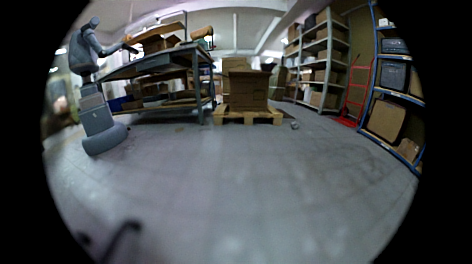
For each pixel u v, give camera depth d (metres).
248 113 1.098
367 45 0.661
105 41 1.280
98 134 0.585
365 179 0.351
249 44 4.511
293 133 0.956
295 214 0.312
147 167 0.544
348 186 0.357
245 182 0.484
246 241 0.246
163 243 0.211
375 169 0.380
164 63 0.844
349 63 1.105
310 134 0.926
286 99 3.251
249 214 0.337
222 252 0.214
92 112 0.532
